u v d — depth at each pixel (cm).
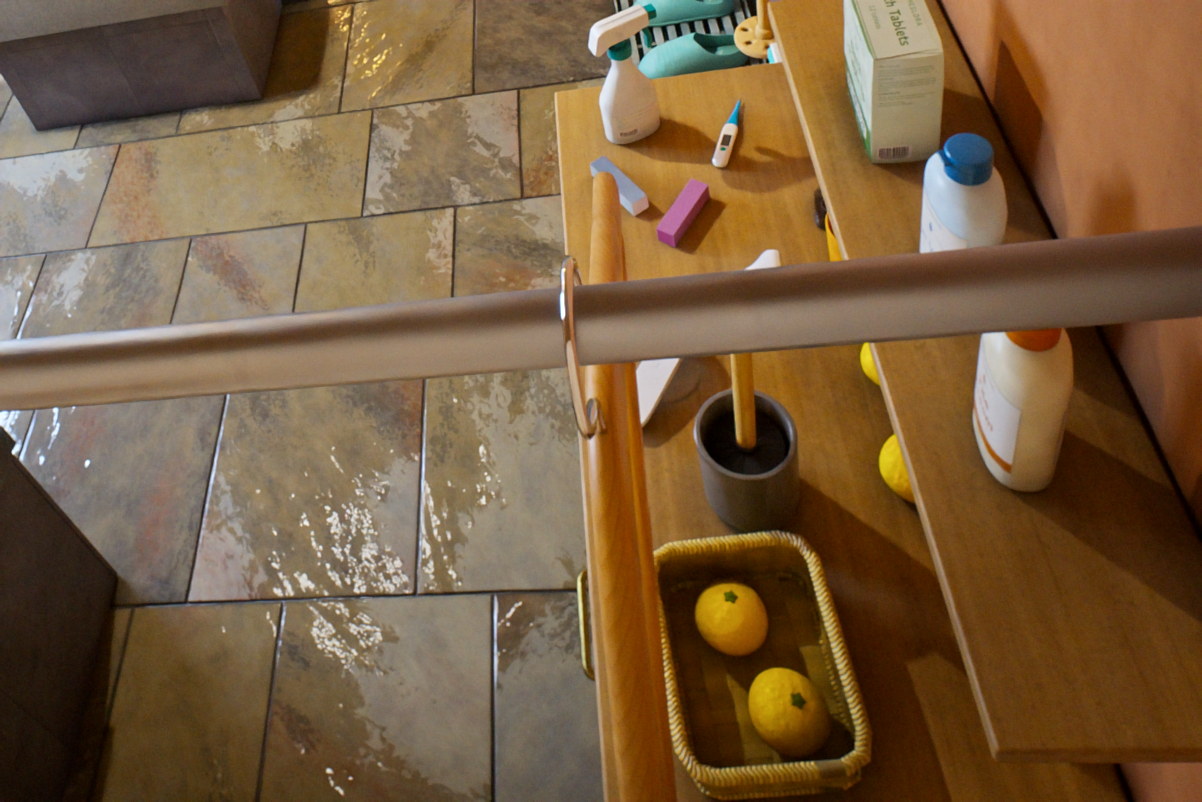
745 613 107.1
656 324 34.5
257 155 293.9
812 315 33.4
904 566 111.7
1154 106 70.0
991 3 98.4
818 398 126.9
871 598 110.3
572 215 155.8
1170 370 73.7
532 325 35.4
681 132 162.1
